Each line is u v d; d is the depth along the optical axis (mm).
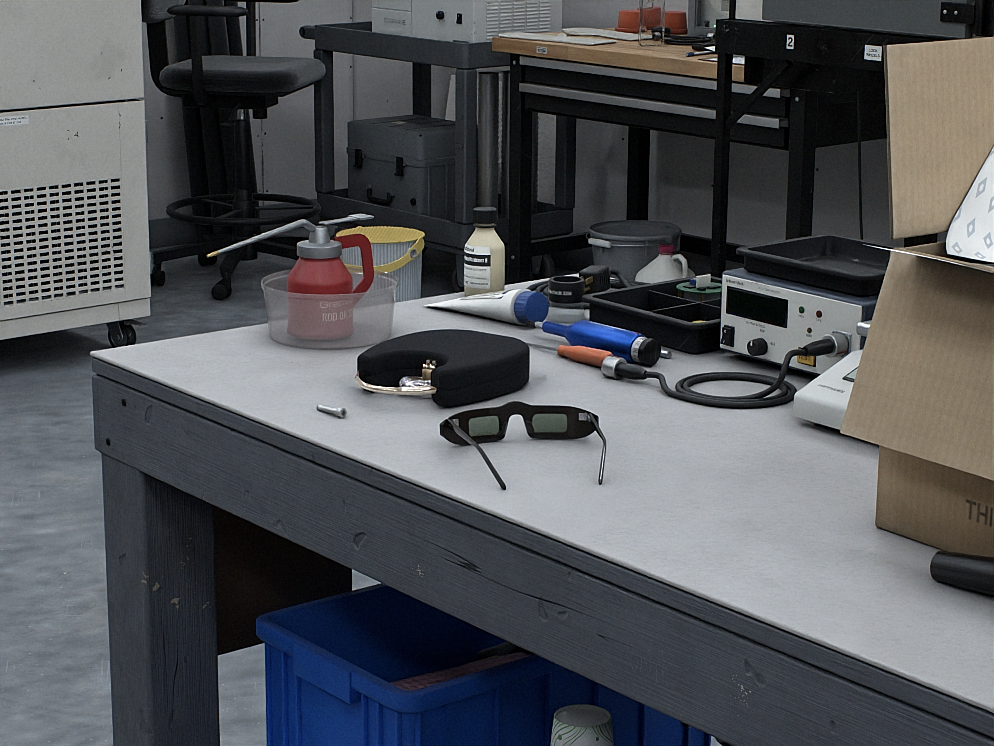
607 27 6766
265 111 6707
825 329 2130
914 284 1626
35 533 4408
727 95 4814
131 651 2309
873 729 1455
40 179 5564
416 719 2148
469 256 2521
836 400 1971
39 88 5506
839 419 1963
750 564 1626
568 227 6740
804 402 1994
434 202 6775
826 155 6164
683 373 2196
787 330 2172
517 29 6467
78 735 3432
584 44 5993
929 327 1607
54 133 5564
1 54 5417
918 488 1670
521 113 6236
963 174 1696
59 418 5264
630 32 6346
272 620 2340
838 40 4526
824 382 2006
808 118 5420
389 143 6808
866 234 6098
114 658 2344
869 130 5673
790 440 1957
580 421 1948
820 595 1561
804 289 2149
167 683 2305
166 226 7407
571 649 1702
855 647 1462
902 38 4397
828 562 1632
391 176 6827
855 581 1591
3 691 3604
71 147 5605
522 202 6307
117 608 2320
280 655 2318
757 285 2195
